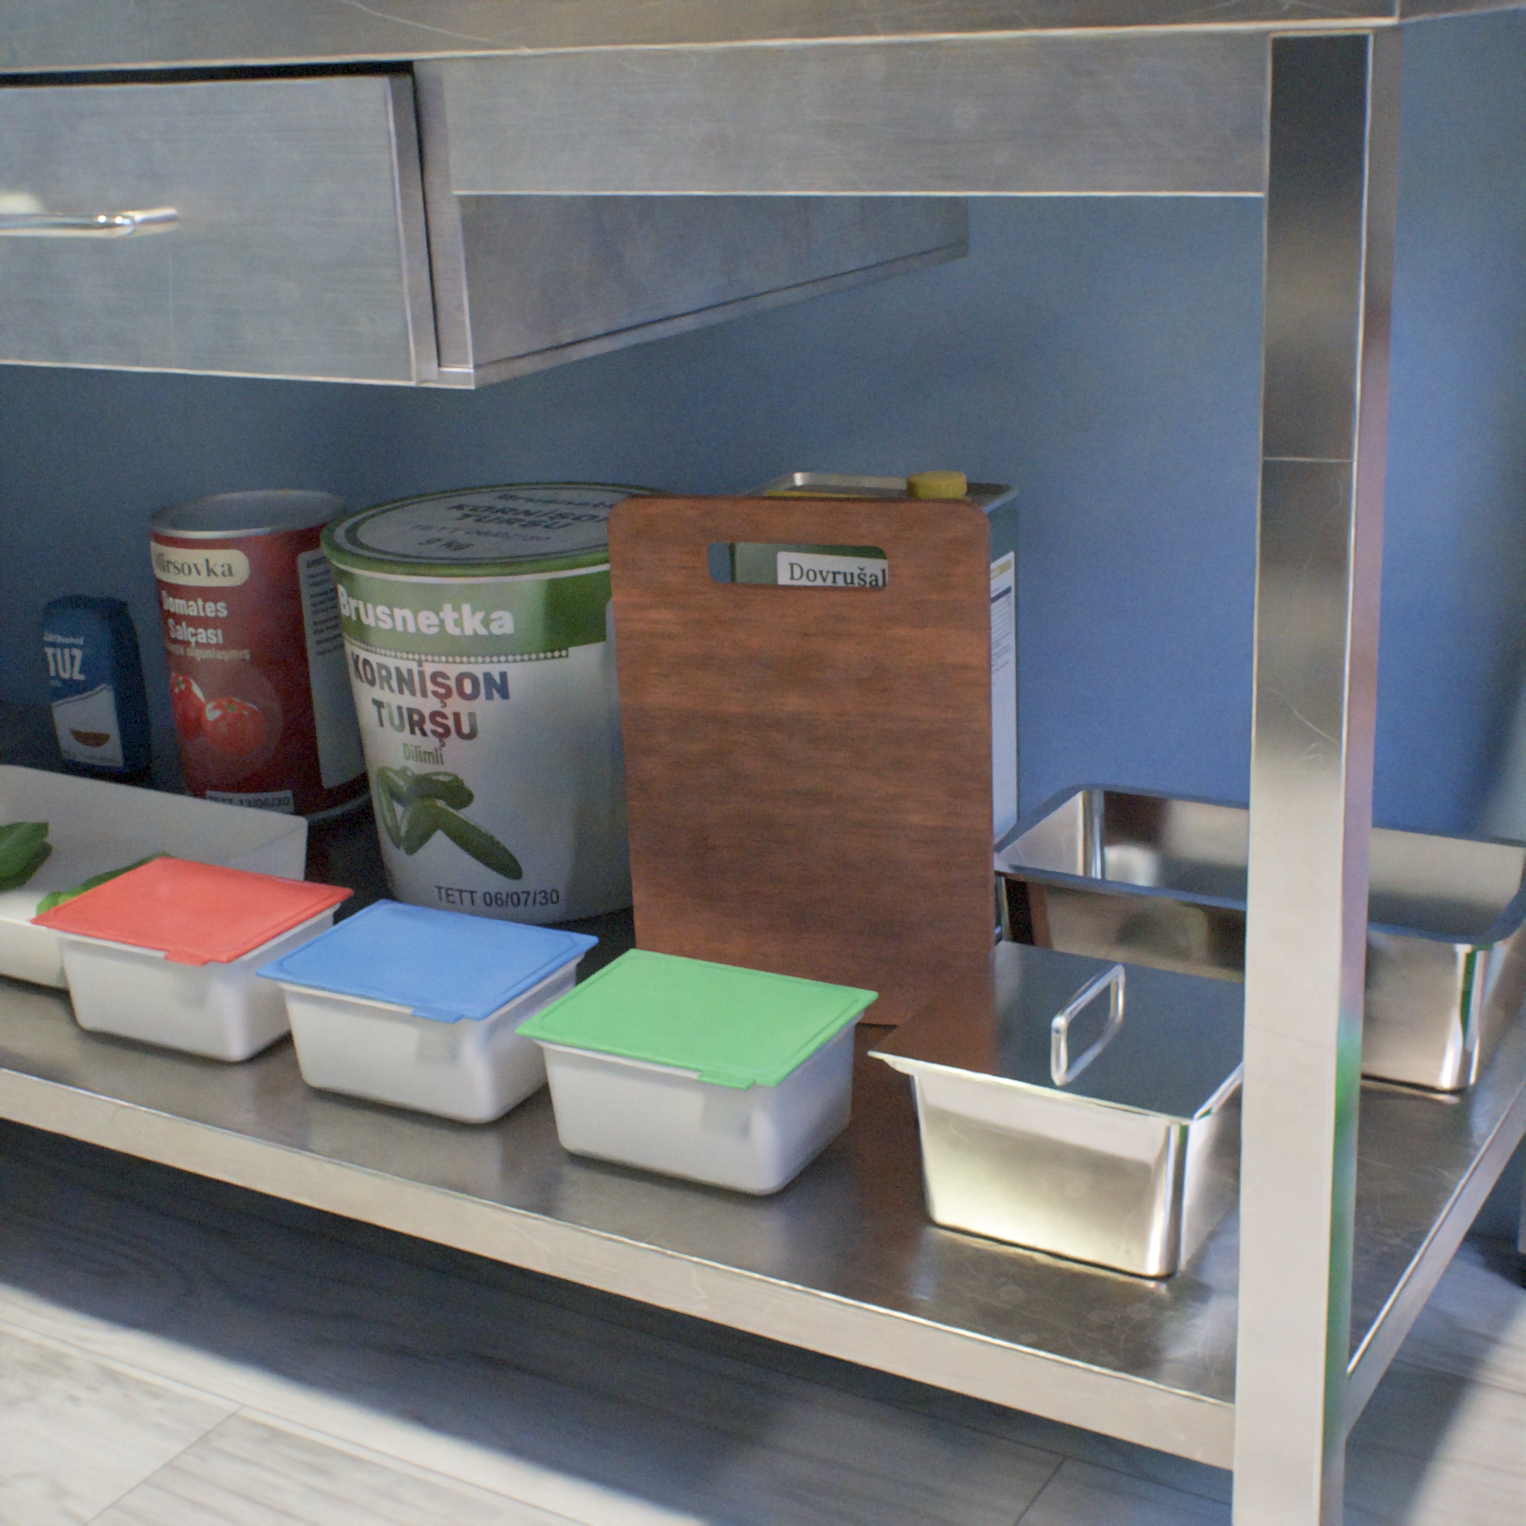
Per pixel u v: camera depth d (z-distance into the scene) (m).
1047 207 1.572
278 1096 1.388
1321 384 0.874
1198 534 1.586
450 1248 1.683
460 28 1.001
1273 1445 1.028
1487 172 1.419
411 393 1.903
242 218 1.107
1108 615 1.639
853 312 1.672
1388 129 0.856
